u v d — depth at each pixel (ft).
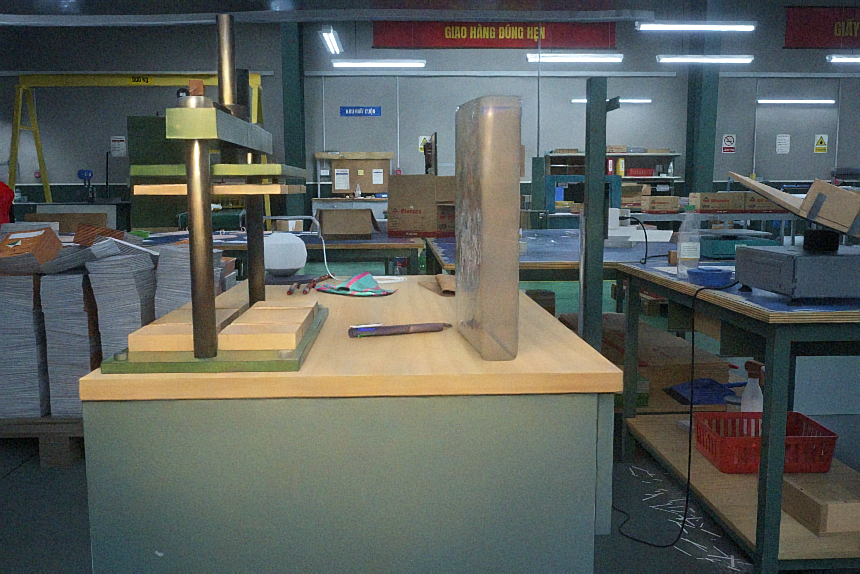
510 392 2.567
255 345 2.758
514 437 2.604
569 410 2.600
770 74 38.247
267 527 2.604
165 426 2.546
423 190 14.532
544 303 14.332
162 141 25.143
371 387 2.544
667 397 10.494
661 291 8.300
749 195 29.501
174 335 2.741
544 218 30.240
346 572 2.636
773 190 6.587
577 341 3.087
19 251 10.001
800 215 5.644
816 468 7.643
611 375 2.575
